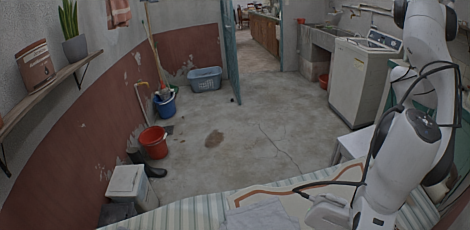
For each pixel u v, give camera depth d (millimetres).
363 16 2033
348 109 1946
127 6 990
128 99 1712
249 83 3128
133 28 1920
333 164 909
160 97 2570
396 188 194
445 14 243
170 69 3085
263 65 3788
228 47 2836
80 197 776
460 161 698
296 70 3478
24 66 400
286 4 2793
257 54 4447
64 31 675
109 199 1068
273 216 438
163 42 2821
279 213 448
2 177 292
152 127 1897
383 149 225
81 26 933
